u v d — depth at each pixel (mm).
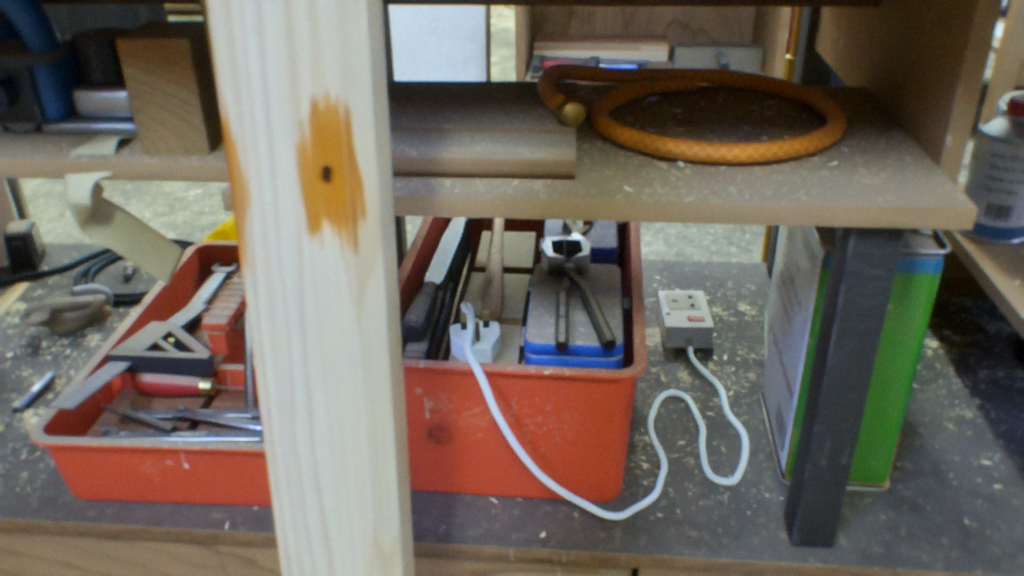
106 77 798
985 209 1022
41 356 1145
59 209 2172
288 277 415
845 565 814
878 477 893
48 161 756
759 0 881
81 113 813
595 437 841
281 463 456
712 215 660
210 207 2170
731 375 1085
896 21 824
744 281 1297
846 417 756
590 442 845
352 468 453
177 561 908
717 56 2320
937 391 1050
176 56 717
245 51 375
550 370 800
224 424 893
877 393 844
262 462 852
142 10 2703
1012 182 995
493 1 904
